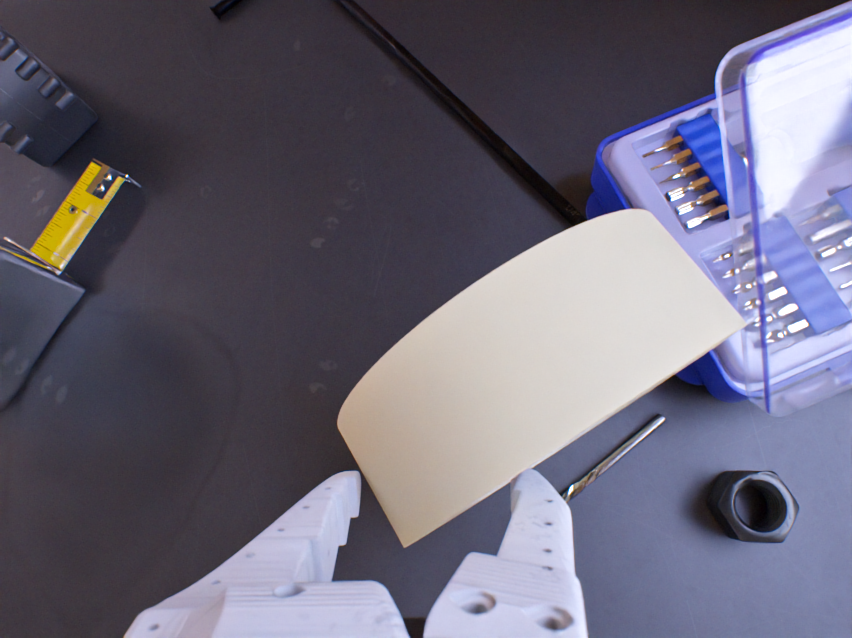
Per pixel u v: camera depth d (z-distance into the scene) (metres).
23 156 0.306
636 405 0.215
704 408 0.210
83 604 0.231
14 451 0.256
